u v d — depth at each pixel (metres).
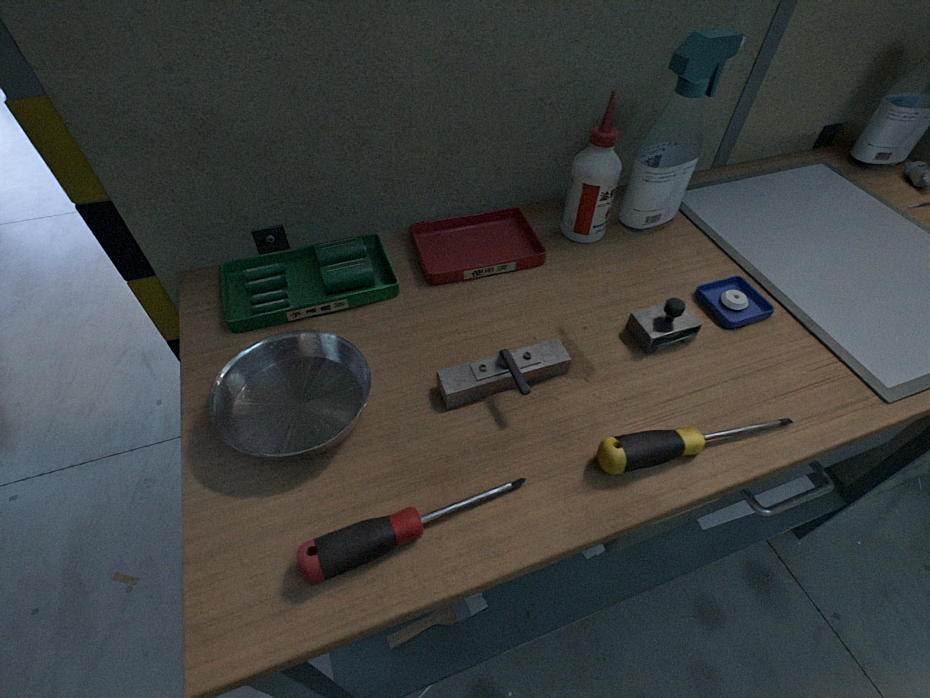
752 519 1.112
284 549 0.423
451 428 0.504
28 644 1.111
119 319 1.735
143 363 1.617
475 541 0.432
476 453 0.487
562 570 1.031
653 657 1.130
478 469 0.476
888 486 1.340
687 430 0.483
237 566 0.414
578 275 0.658
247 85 0.518
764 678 1.110
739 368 0.565
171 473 1.378
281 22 0.489
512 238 0.699
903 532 1.333
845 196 0.793
